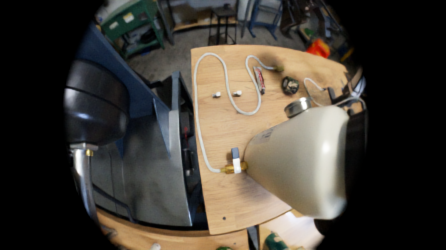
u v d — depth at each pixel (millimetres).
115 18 729
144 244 213
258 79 334
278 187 110
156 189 292
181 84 479
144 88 218
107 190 266
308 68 391
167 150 314
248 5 1097
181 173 312
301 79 366
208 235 255
